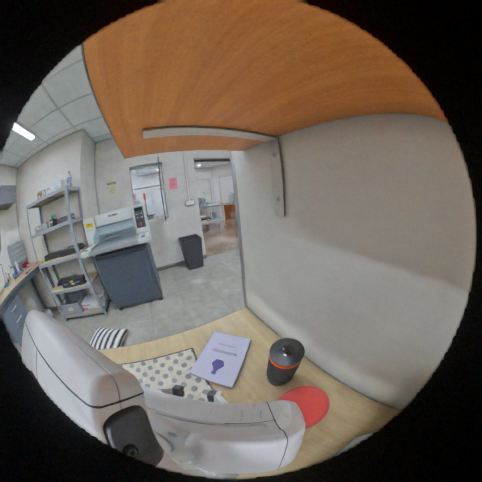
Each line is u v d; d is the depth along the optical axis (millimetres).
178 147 229
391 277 110
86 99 568
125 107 76
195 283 2209
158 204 6362
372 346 120
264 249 340
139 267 1592
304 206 222
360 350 139
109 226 1437
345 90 62
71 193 1202
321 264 213
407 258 89
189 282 2245
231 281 2189
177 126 147
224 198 7352
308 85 72
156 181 6041
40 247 955
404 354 57
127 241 1328
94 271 1559
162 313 1567
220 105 115
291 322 298
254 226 355
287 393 143
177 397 75
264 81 76
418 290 70
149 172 5533
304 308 258
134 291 1595
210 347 321
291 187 235
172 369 254
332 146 150
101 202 1942
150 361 266
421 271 69
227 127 175
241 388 209
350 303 168
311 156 184
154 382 206
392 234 107
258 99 106
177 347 326
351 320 165
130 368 227
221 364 269
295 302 279
